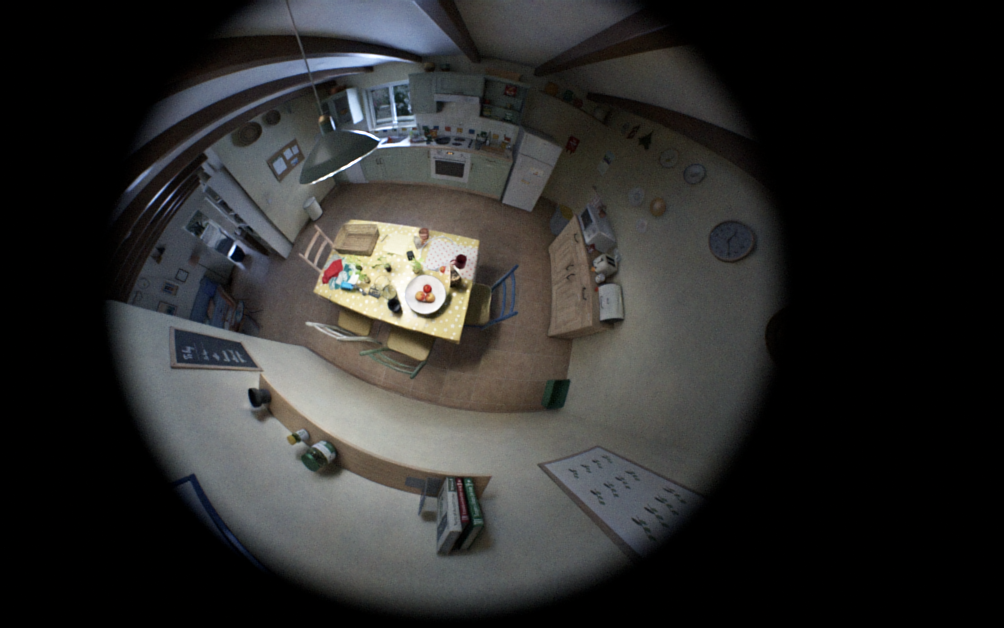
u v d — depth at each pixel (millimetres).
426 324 1146
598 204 1399
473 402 1534
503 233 2406
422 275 1190
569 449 447
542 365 1691
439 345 1791
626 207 930
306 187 2045
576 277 1492
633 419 346
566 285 1682
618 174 930
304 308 1841
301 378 781
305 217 2342
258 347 672
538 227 2516
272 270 2045
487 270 2158
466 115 1680
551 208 2768
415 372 944
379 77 976
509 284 2094
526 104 1202
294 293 1913
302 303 1866
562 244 1902
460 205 2596
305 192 2078
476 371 1684
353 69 598
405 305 1191
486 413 1380
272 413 262
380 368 1649
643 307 699
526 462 434
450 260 1337
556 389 1538
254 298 1781
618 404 576
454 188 2734
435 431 842
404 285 1248
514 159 1929
